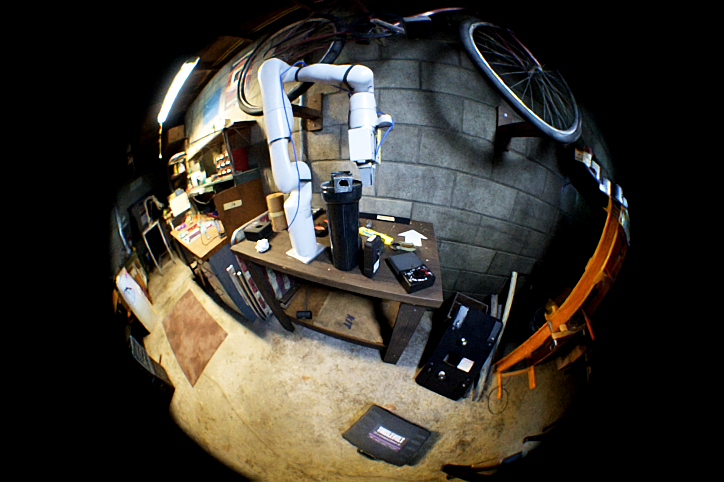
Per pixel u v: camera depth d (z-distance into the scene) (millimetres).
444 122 565
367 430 465
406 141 674
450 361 885
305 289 1165
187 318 855
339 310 1011
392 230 778
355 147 326
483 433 324
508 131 396
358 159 337
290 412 554
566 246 585
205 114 666
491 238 806
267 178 985
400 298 466
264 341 960
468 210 771
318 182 914
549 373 440
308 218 521
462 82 400
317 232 706
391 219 844
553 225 585
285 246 647
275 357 872
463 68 342
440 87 458
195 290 1193
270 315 1123
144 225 1058
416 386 763
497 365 738
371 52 399
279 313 914
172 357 408
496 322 741
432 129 607
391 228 795
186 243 721
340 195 378
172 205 1057
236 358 767
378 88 541
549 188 497
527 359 685
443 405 614
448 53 303
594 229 349
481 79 344
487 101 414
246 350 853
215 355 708
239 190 811
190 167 1134
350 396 715
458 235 865
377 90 548
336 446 398
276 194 713
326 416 579
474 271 960
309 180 472
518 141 463
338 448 387
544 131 195
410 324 582
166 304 832
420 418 563
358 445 377
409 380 805
